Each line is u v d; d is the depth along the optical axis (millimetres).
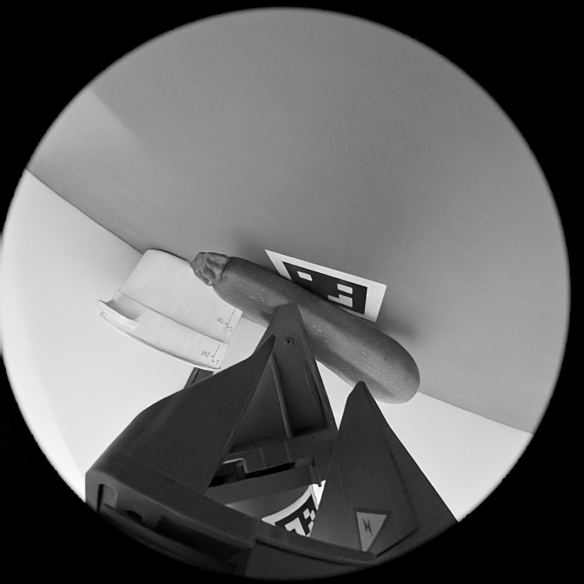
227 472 146
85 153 131
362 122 54
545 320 85
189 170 105
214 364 320
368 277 126
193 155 94
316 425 133
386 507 65
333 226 99
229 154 85
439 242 79
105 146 114
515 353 126
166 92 67
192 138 84
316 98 53
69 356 350
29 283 274
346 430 106
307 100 54
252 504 125
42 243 277
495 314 101
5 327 253
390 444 81
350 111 52
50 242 286
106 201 209
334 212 90
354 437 99
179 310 279
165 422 50
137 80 66
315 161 71
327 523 84
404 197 69
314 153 69
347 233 99
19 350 278
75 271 327
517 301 85
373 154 60
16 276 256
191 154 93
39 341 303
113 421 459
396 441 84
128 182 147
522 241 60
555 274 62
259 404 140
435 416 494
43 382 319
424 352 210
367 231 92
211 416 58
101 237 346
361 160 64
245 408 66
